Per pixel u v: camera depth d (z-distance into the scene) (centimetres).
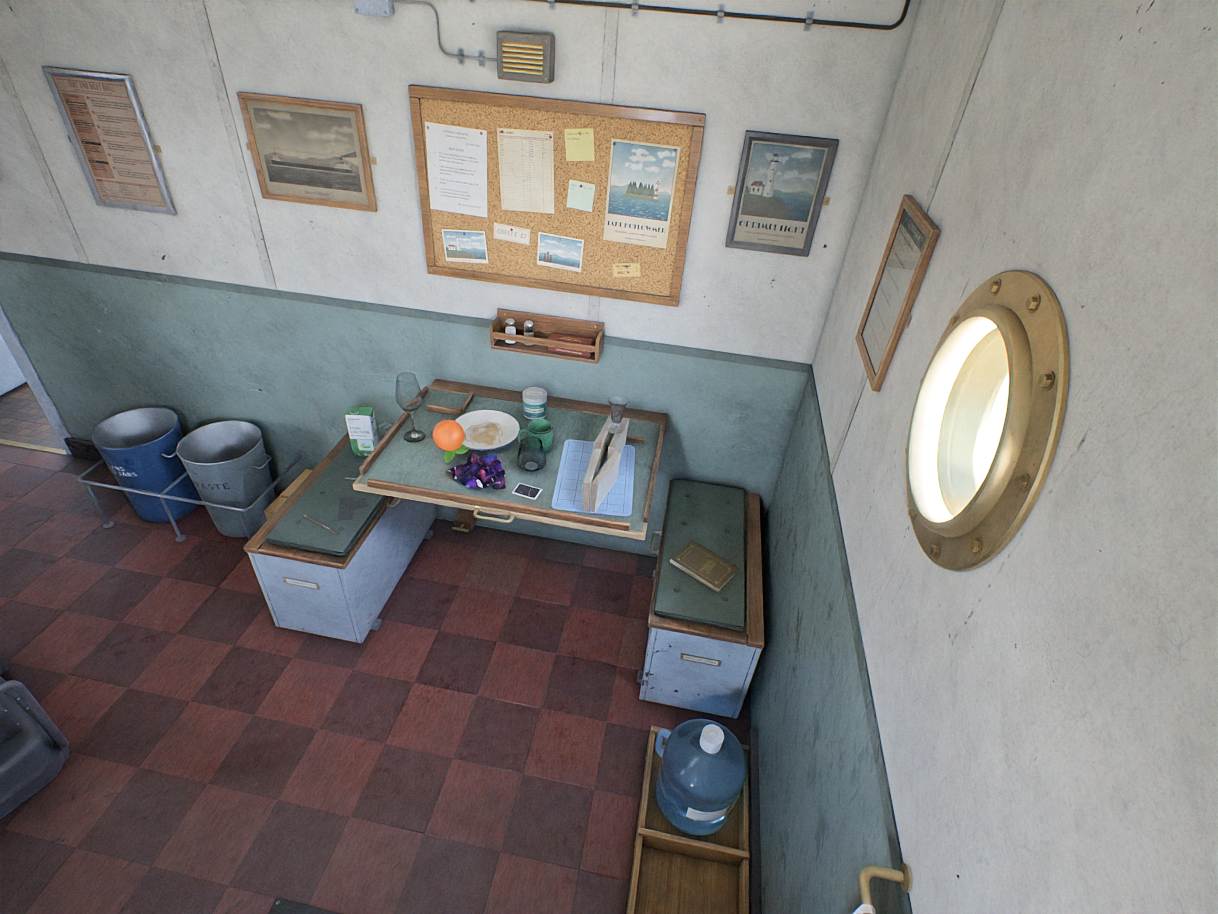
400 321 231.3
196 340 253.5
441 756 201.5
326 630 229.6
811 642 157.5
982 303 91.9
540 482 197.3
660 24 164.7
